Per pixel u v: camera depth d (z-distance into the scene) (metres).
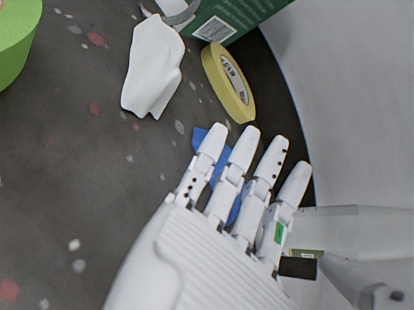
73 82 0.122
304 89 0.109
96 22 0.130
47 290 0.114
